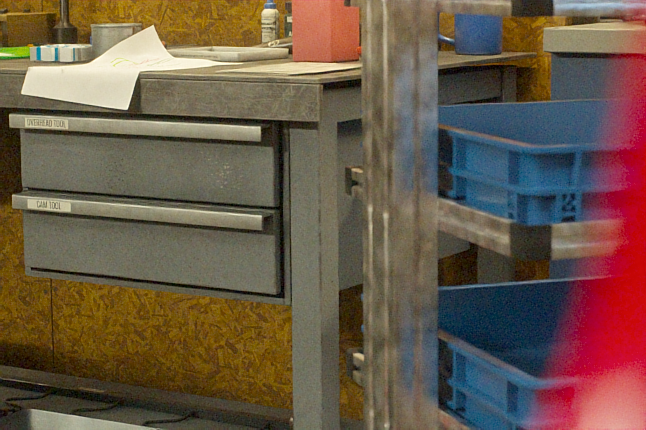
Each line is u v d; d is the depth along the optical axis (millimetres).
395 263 1442
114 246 2559
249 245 2425
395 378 1456
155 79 2442
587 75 2655
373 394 1510
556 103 1718
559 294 1746
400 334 1452
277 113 2336
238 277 2443
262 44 2928
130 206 2499
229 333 3301
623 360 112
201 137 2415
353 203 2551
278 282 2416
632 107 116
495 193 1381
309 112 2308
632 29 2576
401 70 1422
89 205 2541
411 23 1427
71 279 2636
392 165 1434
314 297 2389
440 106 1680
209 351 3332
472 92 2749
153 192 2506
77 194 2589
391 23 1418
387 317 1472
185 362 3367
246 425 3098
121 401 3241
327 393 2415
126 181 2531
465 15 2805
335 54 2639
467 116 1690
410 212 1441
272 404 3266
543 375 1612
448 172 1448
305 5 2650
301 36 2661
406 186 1437
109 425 2956
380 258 1474
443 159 1484
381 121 1454
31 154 2625
